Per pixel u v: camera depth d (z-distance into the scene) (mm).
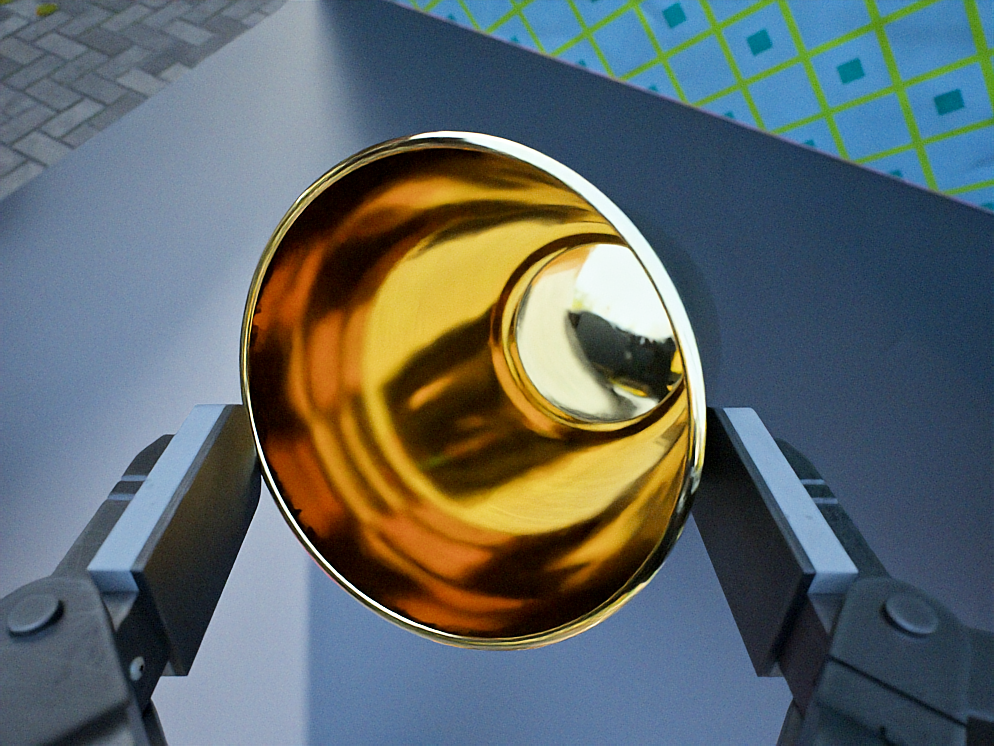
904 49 651
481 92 816
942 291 657
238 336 600
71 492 512
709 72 769
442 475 147
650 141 773
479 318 179
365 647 457
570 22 812
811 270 667
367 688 443
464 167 99
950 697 61
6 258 642
